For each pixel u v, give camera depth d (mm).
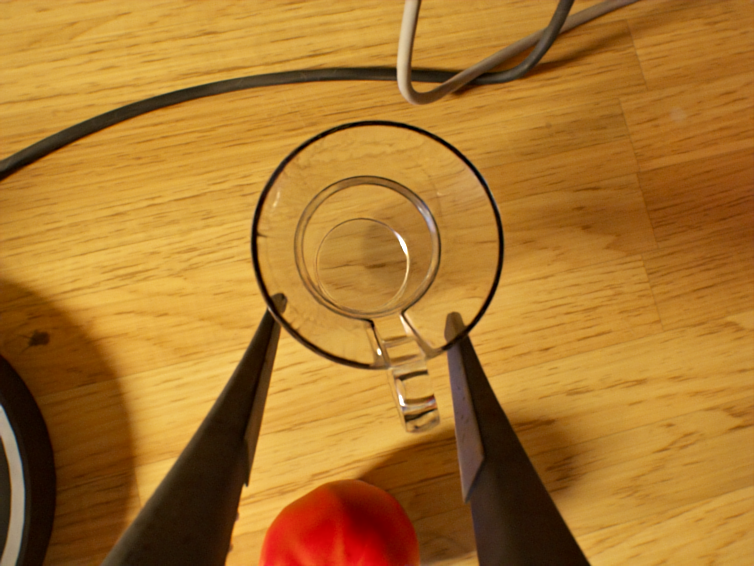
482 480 133
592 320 265
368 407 252
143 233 253
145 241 253
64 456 239
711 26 290
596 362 263
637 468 259
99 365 245
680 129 281
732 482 262
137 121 259
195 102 262
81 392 243
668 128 281
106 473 240
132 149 257
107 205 253
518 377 259
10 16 260
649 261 271
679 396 264
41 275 247
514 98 276
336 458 248
